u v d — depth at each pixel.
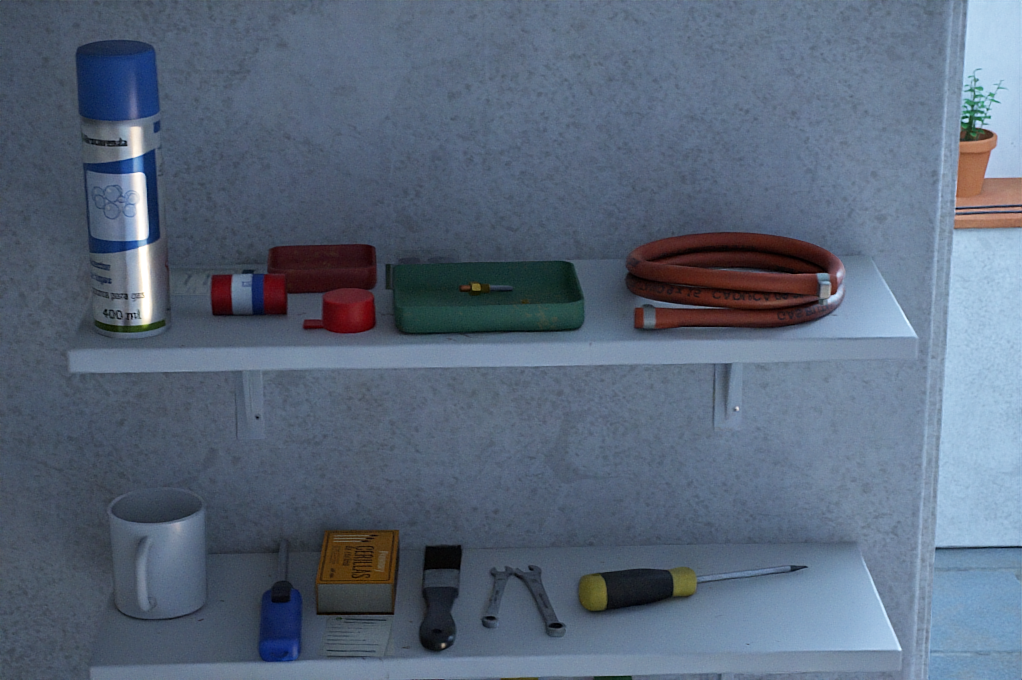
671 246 2.104
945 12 2.099
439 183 2.129
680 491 2.237
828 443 2.227
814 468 2.234
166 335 1.965
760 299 1.961
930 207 2.156
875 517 2.254
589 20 2.086
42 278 2.145
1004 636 5.244
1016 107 5.648
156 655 2.044
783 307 1.974
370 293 1.983
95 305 1.963
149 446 2.202
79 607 2.253
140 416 2.192
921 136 2.133
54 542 2.230
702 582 2.152
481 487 2.228
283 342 1.948
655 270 1.989
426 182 2.128
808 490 2.241
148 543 2.065
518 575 2.183
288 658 2.025
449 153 2.120
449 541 2.245
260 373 2.180
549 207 2.140
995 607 5.375
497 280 2.072
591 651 2.047
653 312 1.958
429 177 2.127
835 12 2.092
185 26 2.075
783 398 2.210
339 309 1.962
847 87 2.115
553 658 2.040
